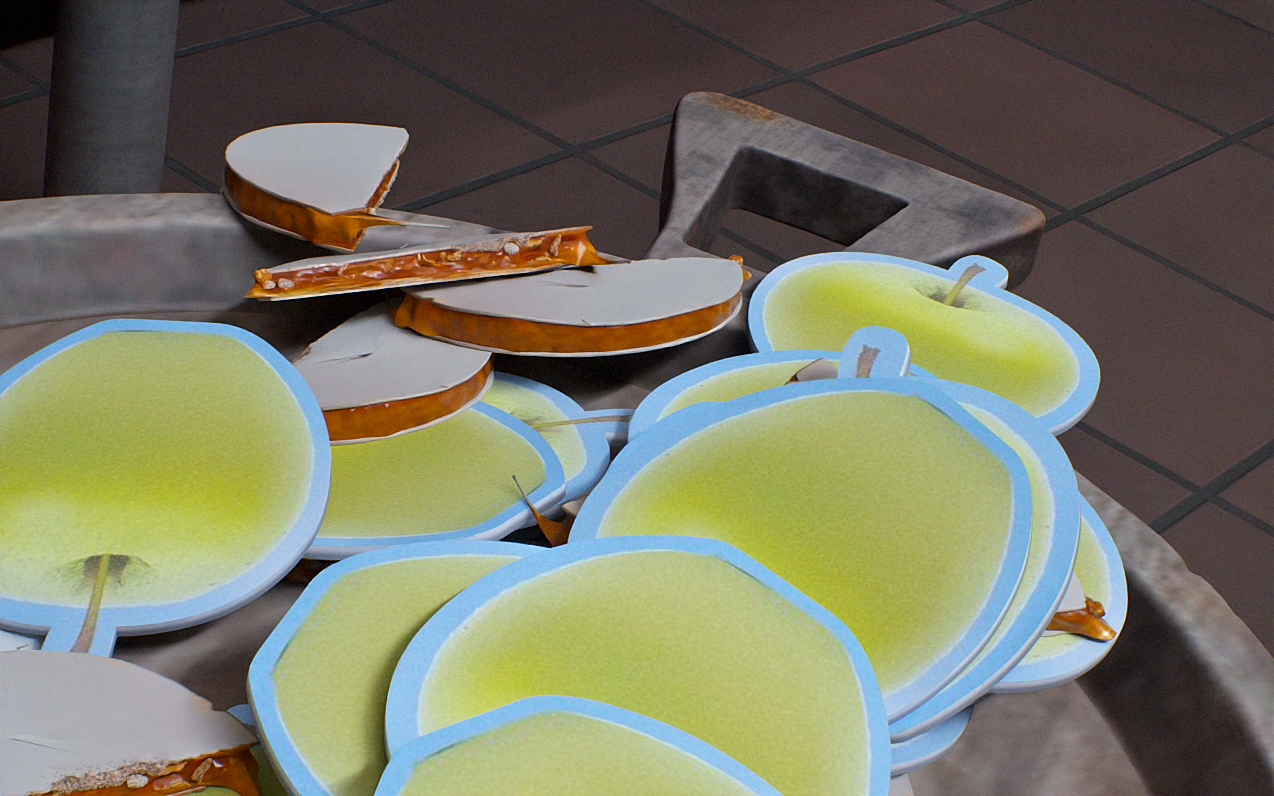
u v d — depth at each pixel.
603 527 0.509
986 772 0.525
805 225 0.741
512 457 0.558
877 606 0.482
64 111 0.857
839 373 0.531
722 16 1.242
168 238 0.629
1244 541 0.904
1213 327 1.046
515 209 1.025
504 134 1.083
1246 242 1.126
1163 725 0.538
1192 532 0.903
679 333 0.601
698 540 0.481
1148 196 1.149
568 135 1.094
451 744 0.427
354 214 0.616
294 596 0.536
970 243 0.709
